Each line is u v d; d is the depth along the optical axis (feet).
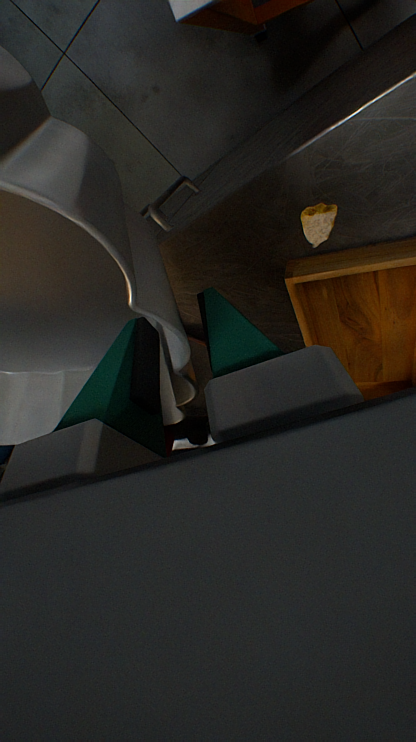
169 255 1.376
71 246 0.217
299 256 1.261
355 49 2.366
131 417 0.185
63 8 2.436
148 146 3.311
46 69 2.848
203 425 2.891
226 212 1.162
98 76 2.839
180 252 1.352
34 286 0.258
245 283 1.429
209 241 1.280
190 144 3.222
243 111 2.890
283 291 1.426
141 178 3.623
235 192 1.095
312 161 0.964
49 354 0.368
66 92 2.995
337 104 1.149
